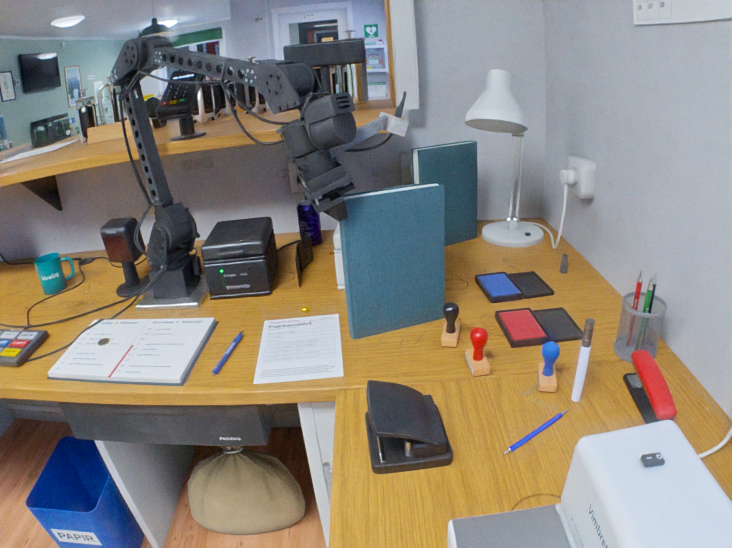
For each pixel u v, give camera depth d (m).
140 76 0.929
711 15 0.544
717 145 0.595
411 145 1.363
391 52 1.248
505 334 0.862
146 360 0.840
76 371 0.809
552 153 1.314
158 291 1.071
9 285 1.253
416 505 0.545
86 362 0.837
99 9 4.913
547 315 0.917
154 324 0.964
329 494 0.752
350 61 1.096
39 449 1.604
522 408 0.688
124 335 0.927
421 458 0.596
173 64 0.820
